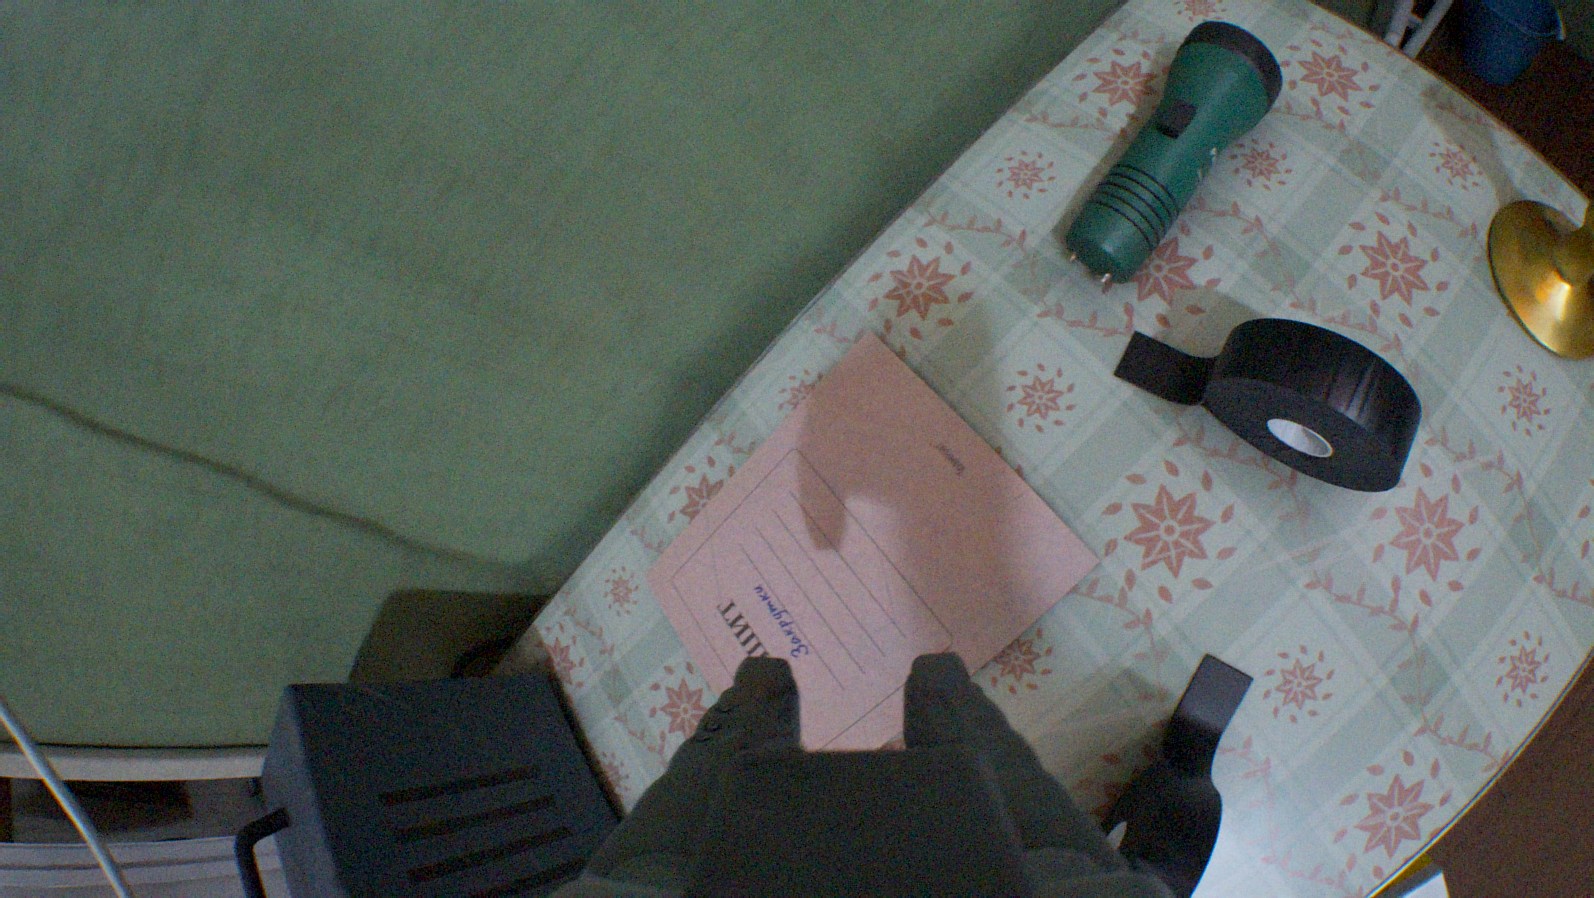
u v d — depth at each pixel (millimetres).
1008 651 251
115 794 961
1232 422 205
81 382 120
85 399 125
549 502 369
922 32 257
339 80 135
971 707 143
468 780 273
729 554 328
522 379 286
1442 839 479
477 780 277
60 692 164
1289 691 186
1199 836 142
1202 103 204
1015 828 92
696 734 135
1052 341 267
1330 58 204
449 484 303
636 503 379
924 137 318
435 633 392
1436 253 172
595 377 317
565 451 345
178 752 266
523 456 326
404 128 163
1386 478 144
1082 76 280
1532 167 136
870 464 297
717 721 141
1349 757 164
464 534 339
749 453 342
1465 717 137
